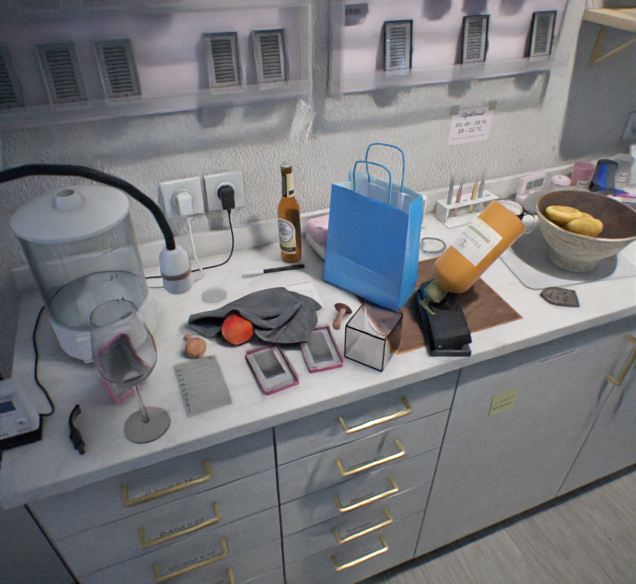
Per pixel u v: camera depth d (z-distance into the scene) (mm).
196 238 1132
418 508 1247
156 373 885
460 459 1180
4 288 1051
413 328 983
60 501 764
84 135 941
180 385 864
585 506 1659
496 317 1012
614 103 1391
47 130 914
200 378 877
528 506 1528
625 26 1098
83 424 798
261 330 956
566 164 1456
